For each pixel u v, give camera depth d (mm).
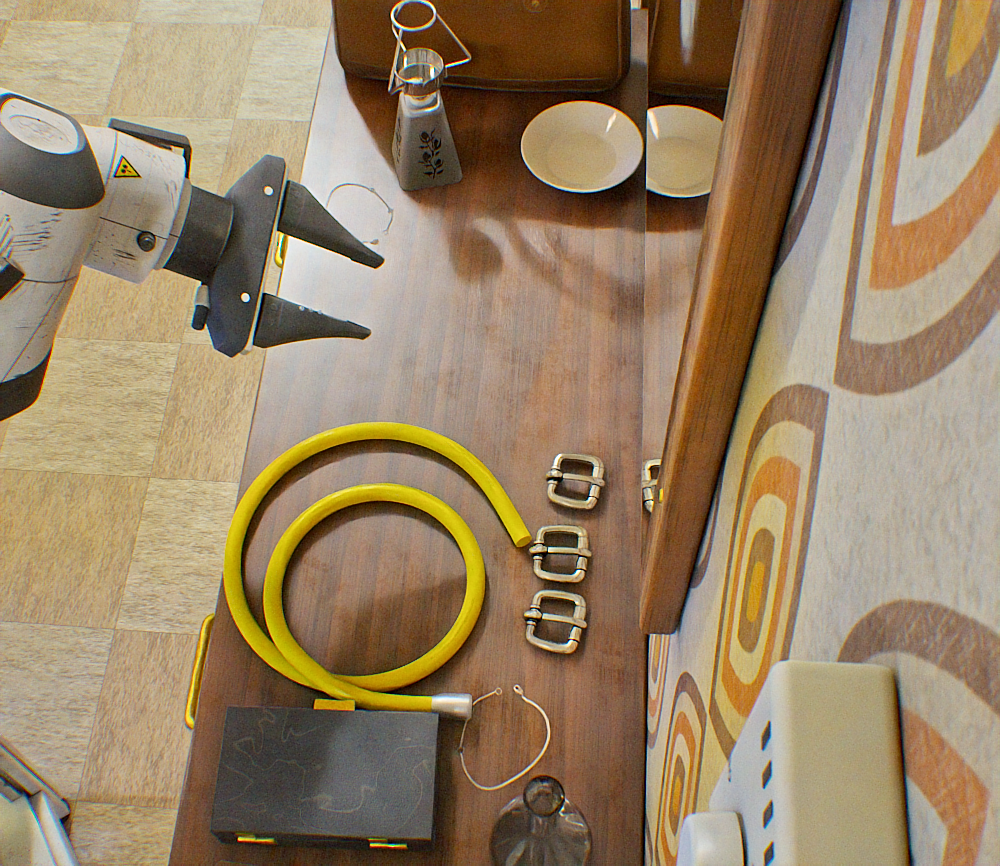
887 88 297
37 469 2023
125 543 1954
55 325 750
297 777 865
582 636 947
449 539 990
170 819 1742
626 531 989
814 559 357
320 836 846
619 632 948
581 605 950
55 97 2434
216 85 2437
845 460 324
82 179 709
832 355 347
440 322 1092
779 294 440
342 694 905
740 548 502
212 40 2499
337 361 1075
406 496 996
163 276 2209
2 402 742
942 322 245
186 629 1881
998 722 202
